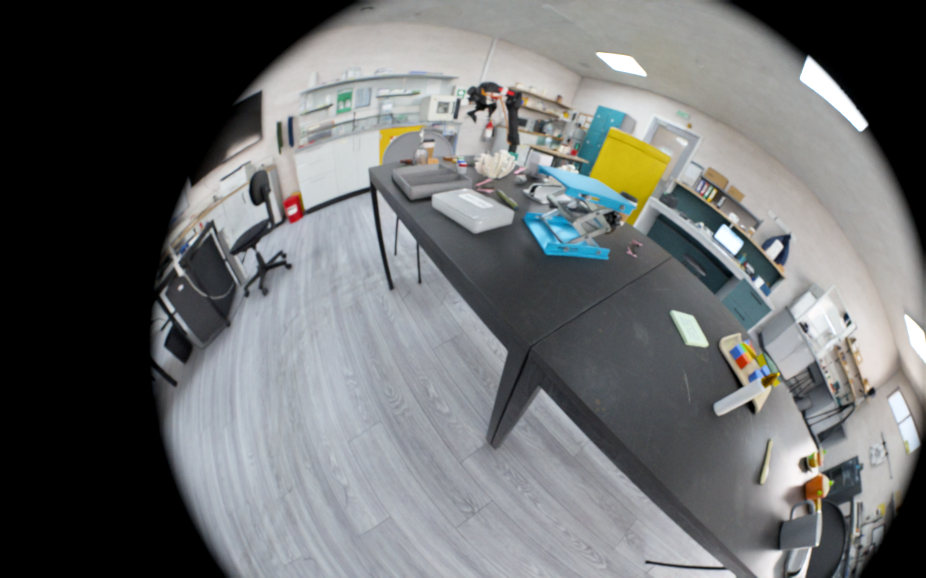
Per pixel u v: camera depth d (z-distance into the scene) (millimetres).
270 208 489
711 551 174
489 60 1295
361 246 1244
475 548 567
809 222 1247
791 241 1665
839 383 1427
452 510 633
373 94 910
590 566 603
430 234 322
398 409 784
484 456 795
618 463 241
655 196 3082
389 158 736
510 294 287
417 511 585
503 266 318
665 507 212
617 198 319
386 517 523
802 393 2217
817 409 1641
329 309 896
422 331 1027
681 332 357
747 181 1764
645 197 2182
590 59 1345
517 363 295
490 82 543
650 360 293
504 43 1069
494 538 611
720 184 1959
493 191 513
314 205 1284
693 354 339
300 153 678
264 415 448
